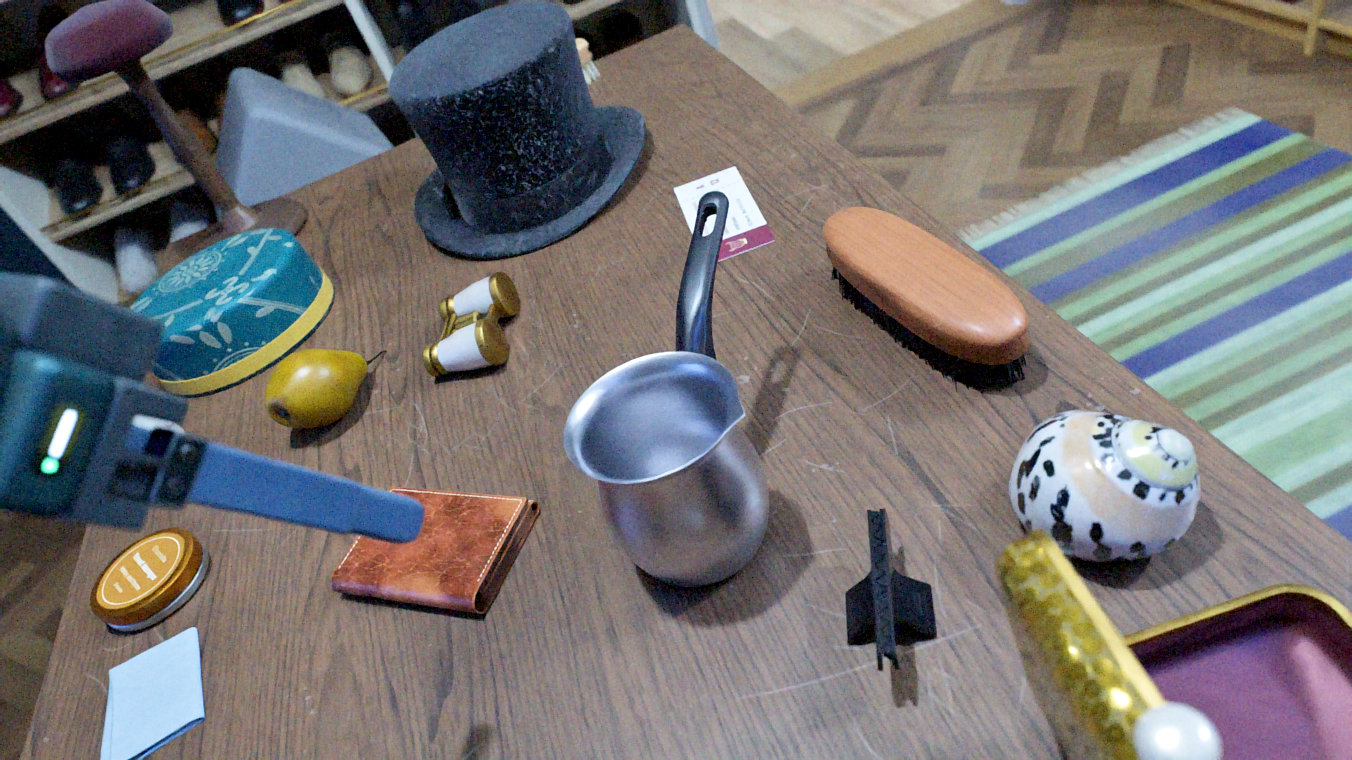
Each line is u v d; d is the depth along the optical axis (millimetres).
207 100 2278
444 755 453
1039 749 375
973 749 382
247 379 782
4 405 217
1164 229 1936
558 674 469
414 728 470
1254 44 2379
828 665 430
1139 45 2542
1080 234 2002
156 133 2235
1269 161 2003
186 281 804
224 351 761
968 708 396
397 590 525
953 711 397
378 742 470
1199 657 380
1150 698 249
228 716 511
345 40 2186
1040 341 548
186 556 596
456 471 613
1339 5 2200
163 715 519
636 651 466
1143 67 2450
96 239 2295
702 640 460
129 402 235
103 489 232
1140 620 403
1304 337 1618
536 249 805
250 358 773
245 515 643
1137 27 2620
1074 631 270
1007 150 2340
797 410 563
